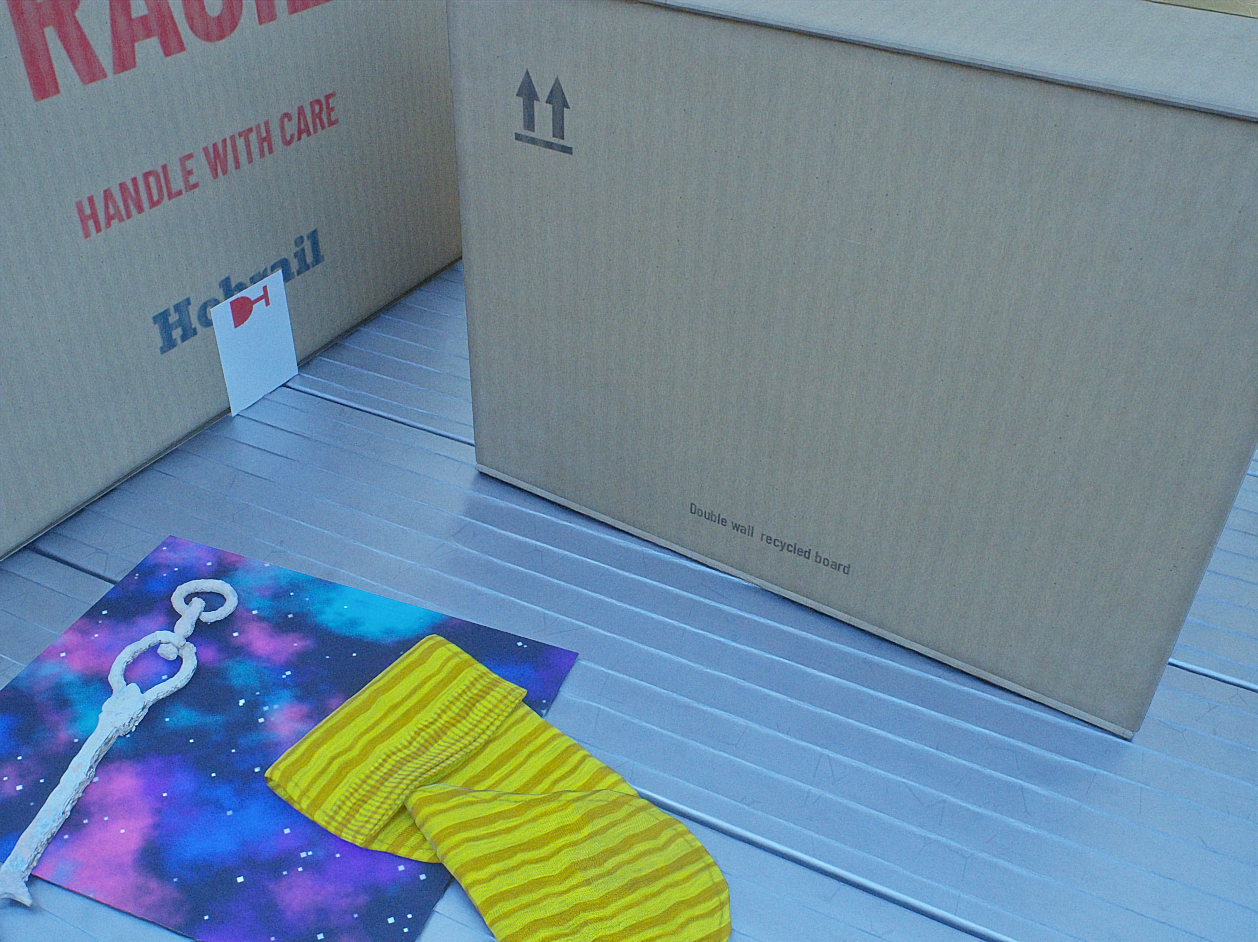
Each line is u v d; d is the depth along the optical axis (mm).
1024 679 446
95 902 371
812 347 421
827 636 473
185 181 516
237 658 453
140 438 539
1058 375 376
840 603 476
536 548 514
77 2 444
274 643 460
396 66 617
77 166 466
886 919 373
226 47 513
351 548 511
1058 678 437
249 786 405
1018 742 432
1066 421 383
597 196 439
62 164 460
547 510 534
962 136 355
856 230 389
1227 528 537
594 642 469
